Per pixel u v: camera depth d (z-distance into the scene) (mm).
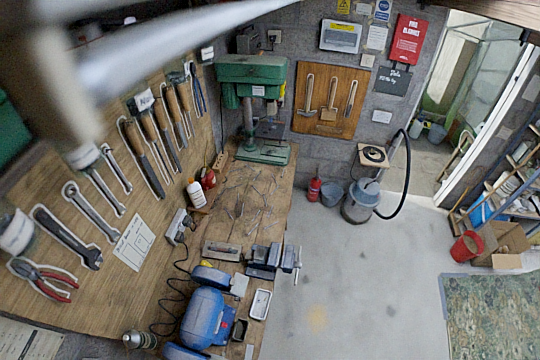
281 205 1102
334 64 1364
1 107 141
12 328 235
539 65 831
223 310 669
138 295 634
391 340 1225
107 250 497
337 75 1386
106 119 453
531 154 1044
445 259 1641
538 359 790
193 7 539
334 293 1536
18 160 163
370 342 1237
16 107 219
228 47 1254
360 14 1089
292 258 777
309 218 2053
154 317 694
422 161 2644
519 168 1214
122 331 536
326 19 1124
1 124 144
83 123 56
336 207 2139
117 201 529
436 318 1280
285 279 1635
